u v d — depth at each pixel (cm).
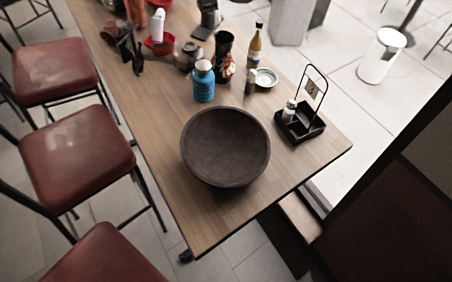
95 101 222.5
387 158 95.5
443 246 87.8
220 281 154.3
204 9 104.3
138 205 175.3
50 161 101.9
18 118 205.6
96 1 115.6
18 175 179.4
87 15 109.1
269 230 174.1
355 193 115.7
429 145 79.5
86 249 85.9
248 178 65.0
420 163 83.9
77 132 110.4
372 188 104.3
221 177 69.5
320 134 84.4
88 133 110.6
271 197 70.3
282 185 72.7
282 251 167.3
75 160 103.0
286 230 175.2
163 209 175.4
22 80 124.7
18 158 186.5
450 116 71.9
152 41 98.1
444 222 84.4
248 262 161.6
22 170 181.7
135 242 162.0
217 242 62.6
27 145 105.5
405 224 97.4
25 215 165.0
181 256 156.4
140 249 160.0
